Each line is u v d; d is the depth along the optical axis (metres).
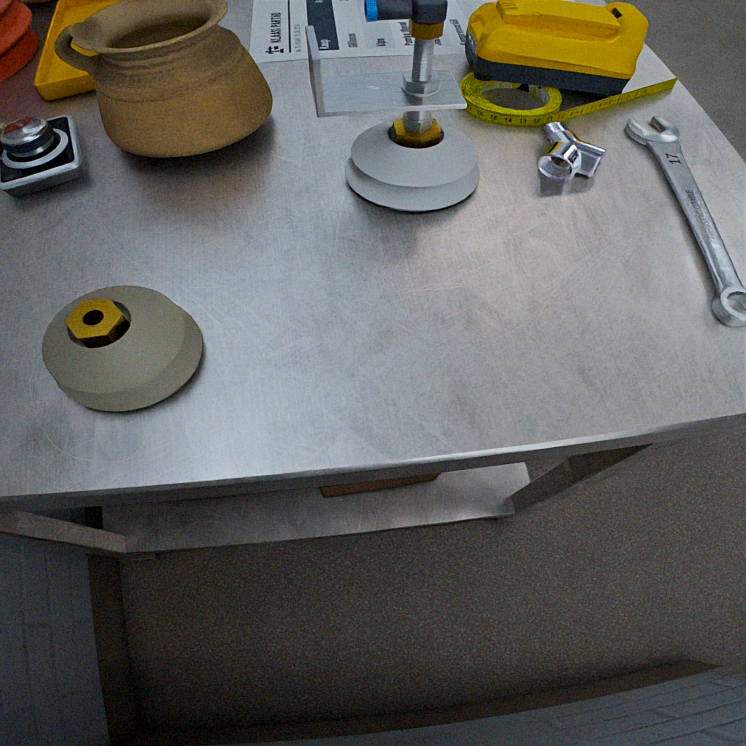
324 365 0.320
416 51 0.279
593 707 0.801
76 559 0.925
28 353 0.323
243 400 0.311
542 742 0.669
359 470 0.297
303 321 0.332
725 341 0.328
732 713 0.615
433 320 0.333
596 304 0.338
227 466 0.294
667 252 0.357
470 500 0.992
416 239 0.359
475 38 0.399
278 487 0.316
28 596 0.744
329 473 0.296
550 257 0.353
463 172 0.351
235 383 0.315
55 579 0.835
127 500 0.310
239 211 0.369
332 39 0.463
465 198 0.374
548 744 0.656
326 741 0.811
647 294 0.342
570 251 0.356
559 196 0.377
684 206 0.368
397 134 0.336
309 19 0.480
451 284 0.344
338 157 0.392
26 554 0.772
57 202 0.376
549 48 0.378
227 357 0.322
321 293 0.341
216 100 0.344
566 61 0.385
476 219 0.366
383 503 0.990
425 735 0.790
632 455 0.546
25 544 0.777
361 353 0.323
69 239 0.361
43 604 0.777
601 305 0.338
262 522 0.974
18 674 0.652
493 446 0.299
